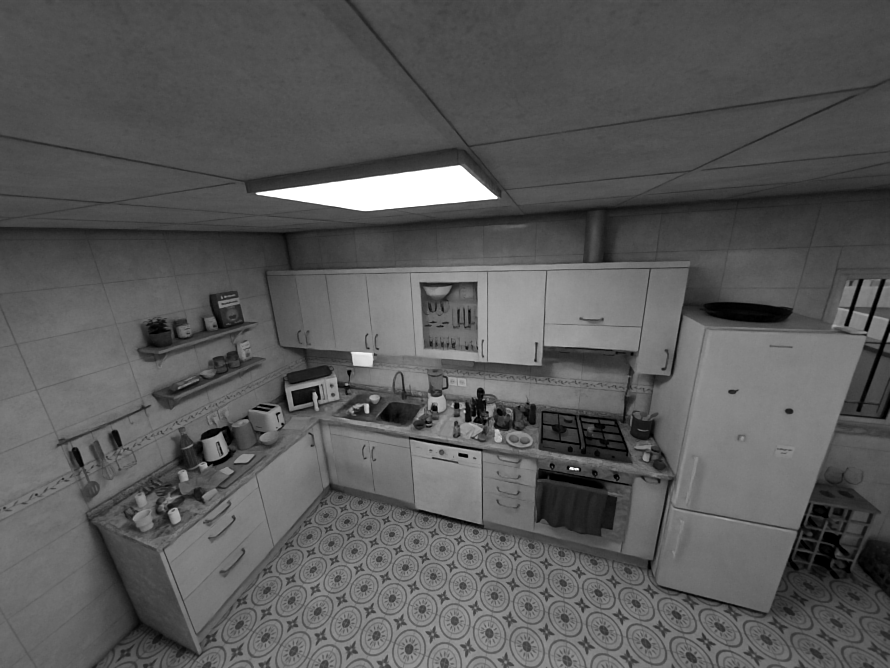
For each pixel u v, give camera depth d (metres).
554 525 2.221
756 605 1.919
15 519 1.547
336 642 1.919
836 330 1.493
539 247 2.370
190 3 0.232
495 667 1.769
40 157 0.545
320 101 0.398
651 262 1.885
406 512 2.838
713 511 1.849
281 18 0.252
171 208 1.177
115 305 1.883
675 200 1.846
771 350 1.544
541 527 2.379
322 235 2.961
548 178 0.985
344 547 2.533
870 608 1.939
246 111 0.414
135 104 0.379
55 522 1.680
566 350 2.189
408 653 1.850
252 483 2.193
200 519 1.857
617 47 0.313
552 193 1.315
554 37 0.293
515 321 2.256
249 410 2.593
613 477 2.059
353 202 1.098
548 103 0.436
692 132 0.595
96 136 0.469
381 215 1.881
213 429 2.276
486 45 0.300
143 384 2.036
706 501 1.846
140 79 0.327
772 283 1.979
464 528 2.649
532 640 1.881
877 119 0.565
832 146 0.747
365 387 3.276
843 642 1.787
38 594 1.630
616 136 0.598
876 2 0.264
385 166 0.689
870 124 0.592
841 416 2.065
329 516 2.836
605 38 0.298
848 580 2.101
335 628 1.991
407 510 2.859
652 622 1.936
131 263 1.948
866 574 2.130
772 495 1.722
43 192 0.811
